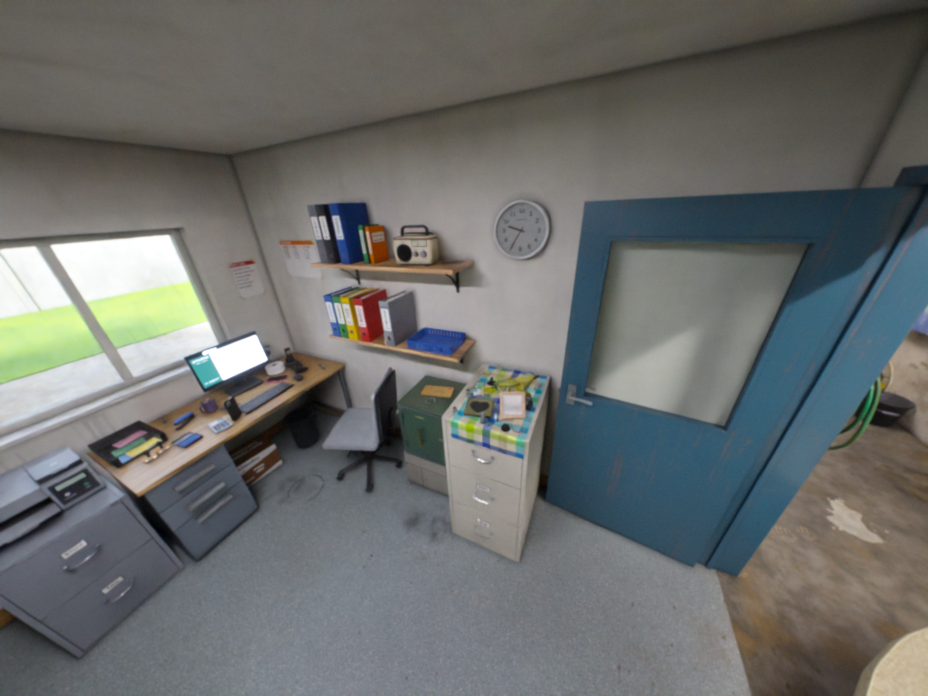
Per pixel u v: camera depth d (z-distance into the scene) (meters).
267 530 2.045
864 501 2.019
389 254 2.003
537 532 1.945
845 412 1.136
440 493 2.242
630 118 1.196
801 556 1.736
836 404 1.138
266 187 2.238
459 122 1.476
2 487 1.401
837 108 0.965
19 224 1.482
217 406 2.152
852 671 1.307
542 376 1.837
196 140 1.807
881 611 1.488
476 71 1.094
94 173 1.677
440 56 0.971
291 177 2.092
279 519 2.116
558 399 1.904
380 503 2.196
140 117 1.364
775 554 1.753
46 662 1.464
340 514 2.130
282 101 1.276
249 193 2.346
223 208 2.276
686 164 1.181
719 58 1.030
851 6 0.804
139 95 1.132
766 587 1.608
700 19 0.836
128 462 1.707
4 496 1.352
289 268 2.517
